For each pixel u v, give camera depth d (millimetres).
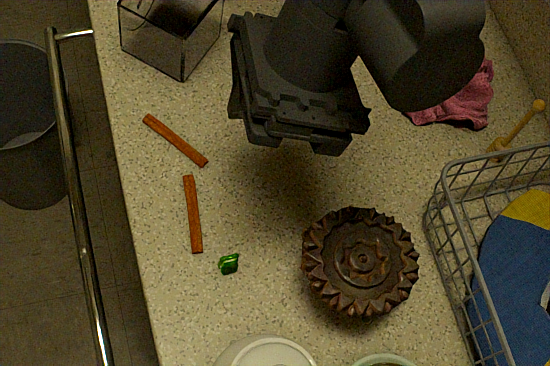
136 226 611
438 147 697
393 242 558
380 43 321
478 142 708
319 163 667
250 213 634
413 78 323
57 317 1437
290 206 643
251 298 599
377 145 686
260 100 397
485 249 623
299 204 645
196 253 608
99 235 1531
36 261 1482
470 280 639
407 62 310
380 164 677
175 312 583
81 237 642
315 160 668
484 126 709
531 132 725
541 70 725
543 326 567
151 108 665
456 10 297
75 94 1675
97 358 600
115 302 1472
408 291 544
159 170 638
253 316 593
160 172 637
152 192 627
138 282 1499
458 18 299
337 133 425
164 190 630
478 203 676
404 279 540
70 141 684
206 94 681
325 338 594
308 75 402
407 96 335
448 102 698
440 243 616
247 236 623
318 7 370
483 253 623
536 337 565
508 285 596
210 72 693
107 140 1634
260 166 656
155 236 610
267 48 413
